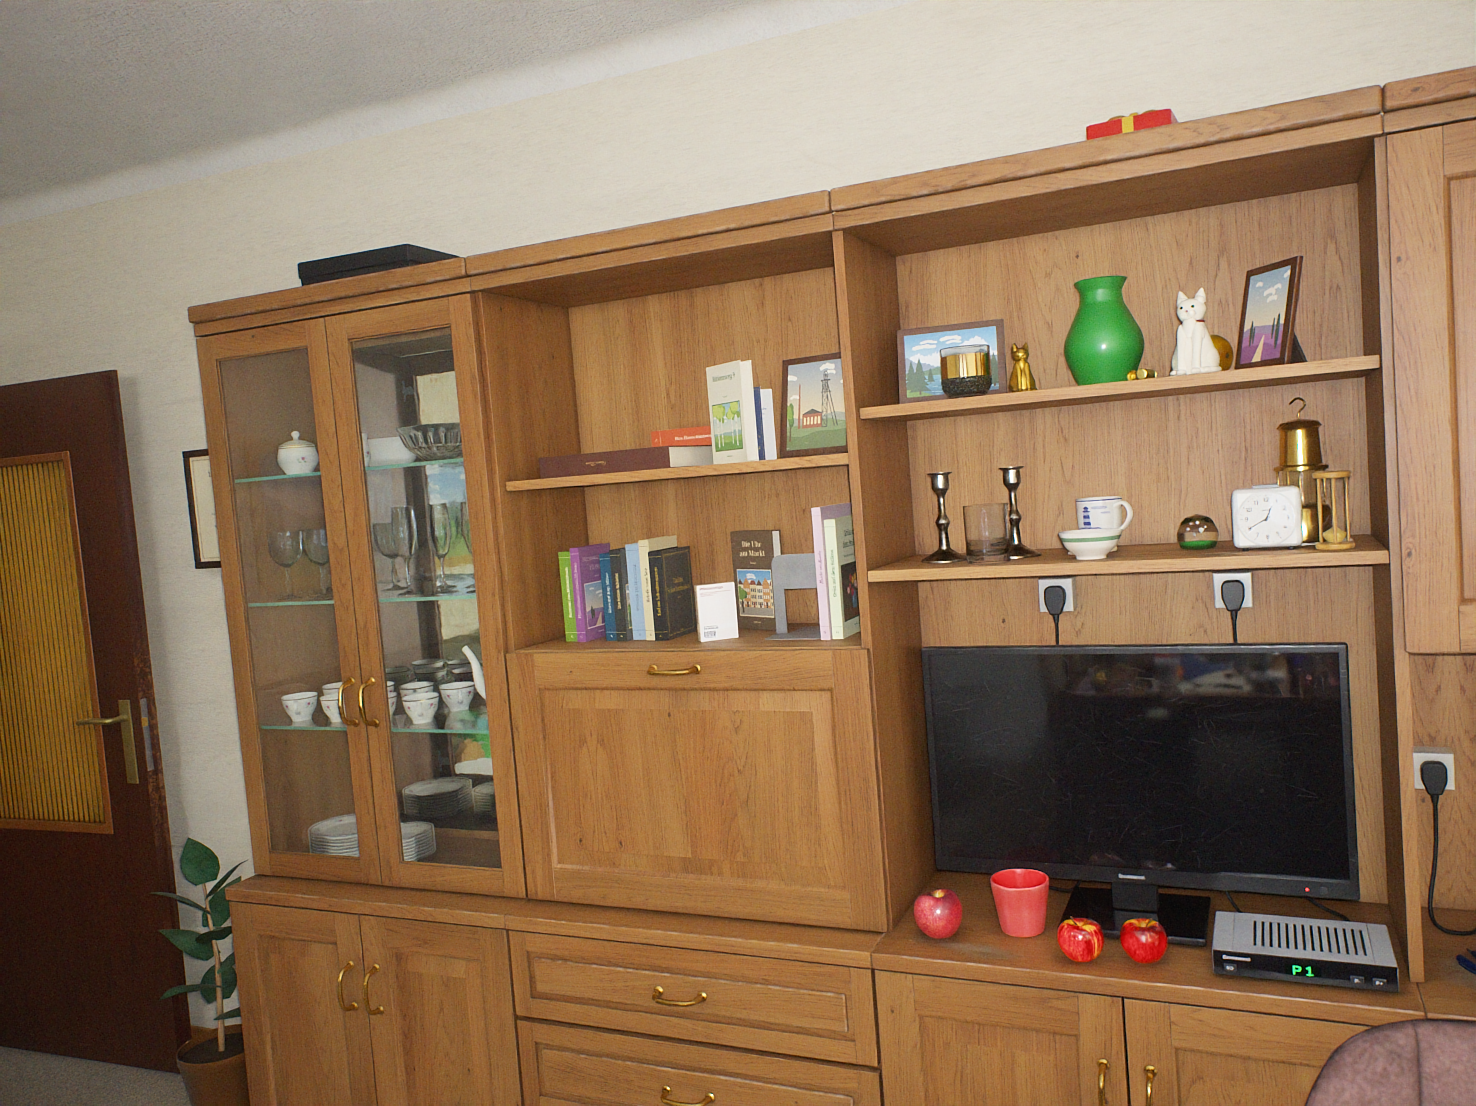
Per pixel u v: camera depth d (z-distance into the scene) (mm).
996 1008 2001
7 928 3560
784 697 2204
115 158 3145
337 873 2707
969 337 2164
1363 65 2050
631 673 2331
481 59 2631
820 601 2262
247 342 2667
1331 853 1971
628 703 2344
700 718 2277
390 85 2750
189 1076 3020
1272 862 2010
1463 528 1729
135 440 3390
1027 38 2274
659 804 2334
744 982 2204
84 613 3309
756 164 2527
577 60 2655
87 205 3378
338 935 2614
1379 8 2032
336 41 2470
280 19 2342
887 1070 2095
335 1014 2646
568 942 2358
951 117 2347
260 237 3123
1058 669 2128
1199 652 2027
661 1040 2292
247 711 2776
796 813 2211
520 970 2414
